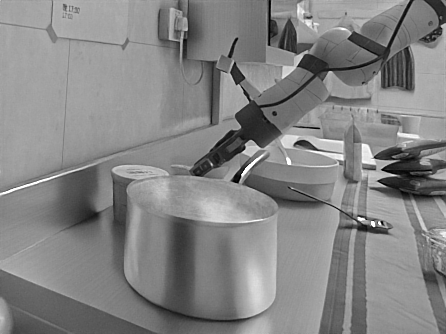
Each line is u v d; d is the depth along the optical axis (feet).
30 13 2.364
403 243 2.582
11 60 2.237
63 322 1.801
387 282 2.078
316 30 8.269
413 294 1.976
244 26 3.847
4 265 2.042
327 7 13.188
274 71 8.472
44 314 1.853
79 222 2.635
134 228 1.908
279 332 1.638
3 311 0.685
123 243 2.365
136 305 1.767
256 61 3.761
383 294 1.961
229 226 1.710
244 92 2.746
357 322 1.728
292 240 2.540
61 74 2.600
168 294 1.735
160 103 3.834
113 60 3.131
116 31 3.156
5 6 2.201
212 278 1.695
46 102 2.479
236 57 3.853
